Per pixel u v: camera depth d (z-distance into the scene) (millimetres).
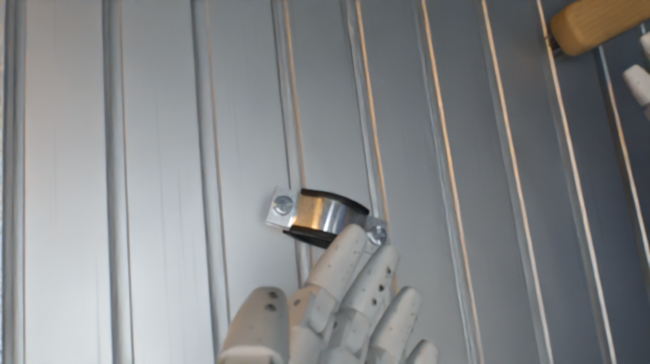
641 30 393
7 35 262
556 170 338
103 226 254
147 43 280
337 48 312
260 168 283
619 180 351
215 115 282
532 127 340
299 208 247
